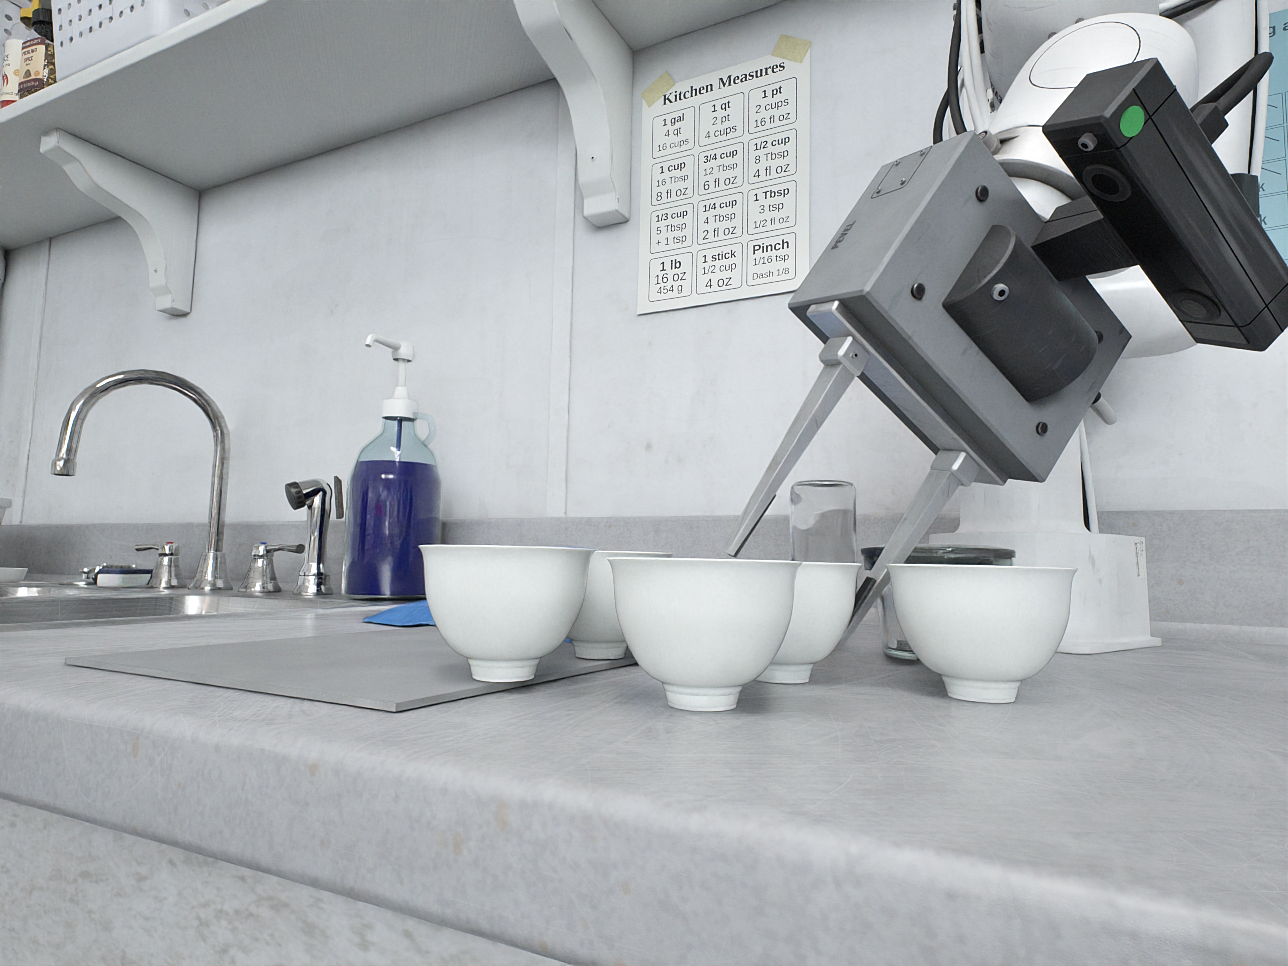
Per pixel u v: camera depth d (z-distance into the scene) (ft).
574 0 2.769
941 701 0.969
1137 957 0.401
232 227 4.300
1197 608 2.047
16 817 1.026
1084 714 0.908
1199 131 0.894
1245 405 2.106
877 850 0.469
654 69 3.110
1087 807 0.549
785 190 2.782
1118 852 0.463
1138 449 2.206
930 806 0.540
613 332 3.068
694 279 2.912
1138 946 0.401
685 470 2.856
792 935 0.481
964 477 1.188
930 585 0.955
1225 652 1.701
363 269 3.779
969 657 0.939
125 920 0.901
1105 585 1.682
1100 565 1.683
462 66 3.283
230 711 0.824
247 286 4.184
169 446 4.355
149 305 4.591
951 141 1.074
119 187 4.084
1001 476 1.211
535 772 0.603
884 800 0.551
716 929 0.503
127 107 3.661
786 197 2.777
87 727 0.848
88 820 0.834
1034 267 1.037
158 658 1.154
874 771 0.628
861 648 1.583
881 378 1.146
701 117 2.978
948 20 2.586
